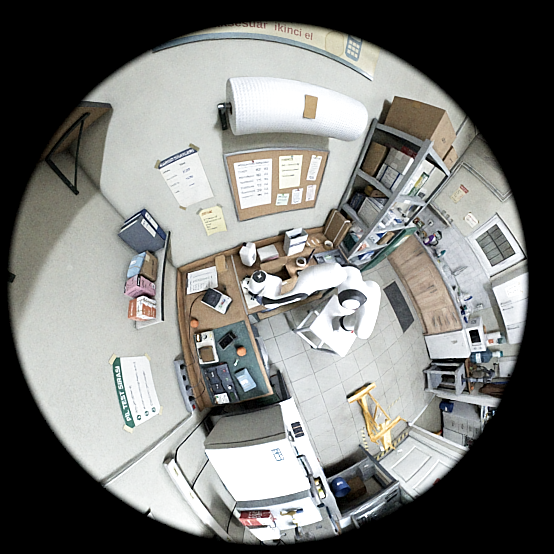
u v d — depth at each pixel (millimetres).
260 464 252
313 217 1034
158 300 482
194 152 364
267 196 721
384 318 1611
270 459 266
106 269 320
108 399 147
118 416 142
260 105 170
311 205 885
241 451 286
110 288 331
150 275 486
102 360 200
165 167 360
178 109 170
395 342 1426
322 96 146
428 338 1230
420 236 1199
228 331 848
